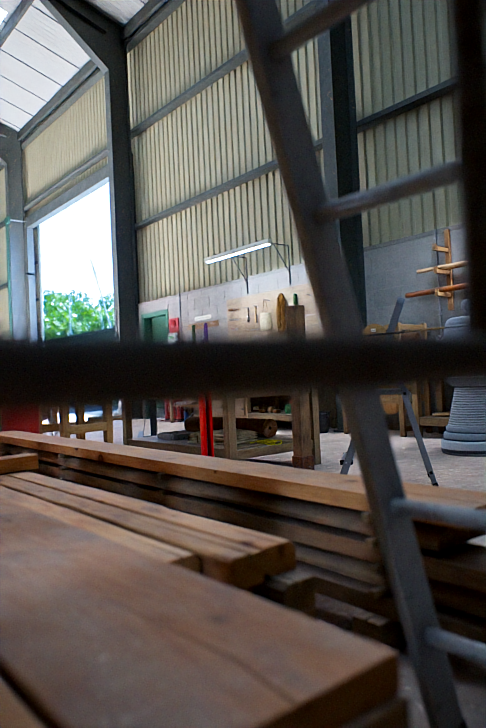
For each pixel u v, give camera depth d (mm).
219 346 261
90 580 1041
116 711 623
